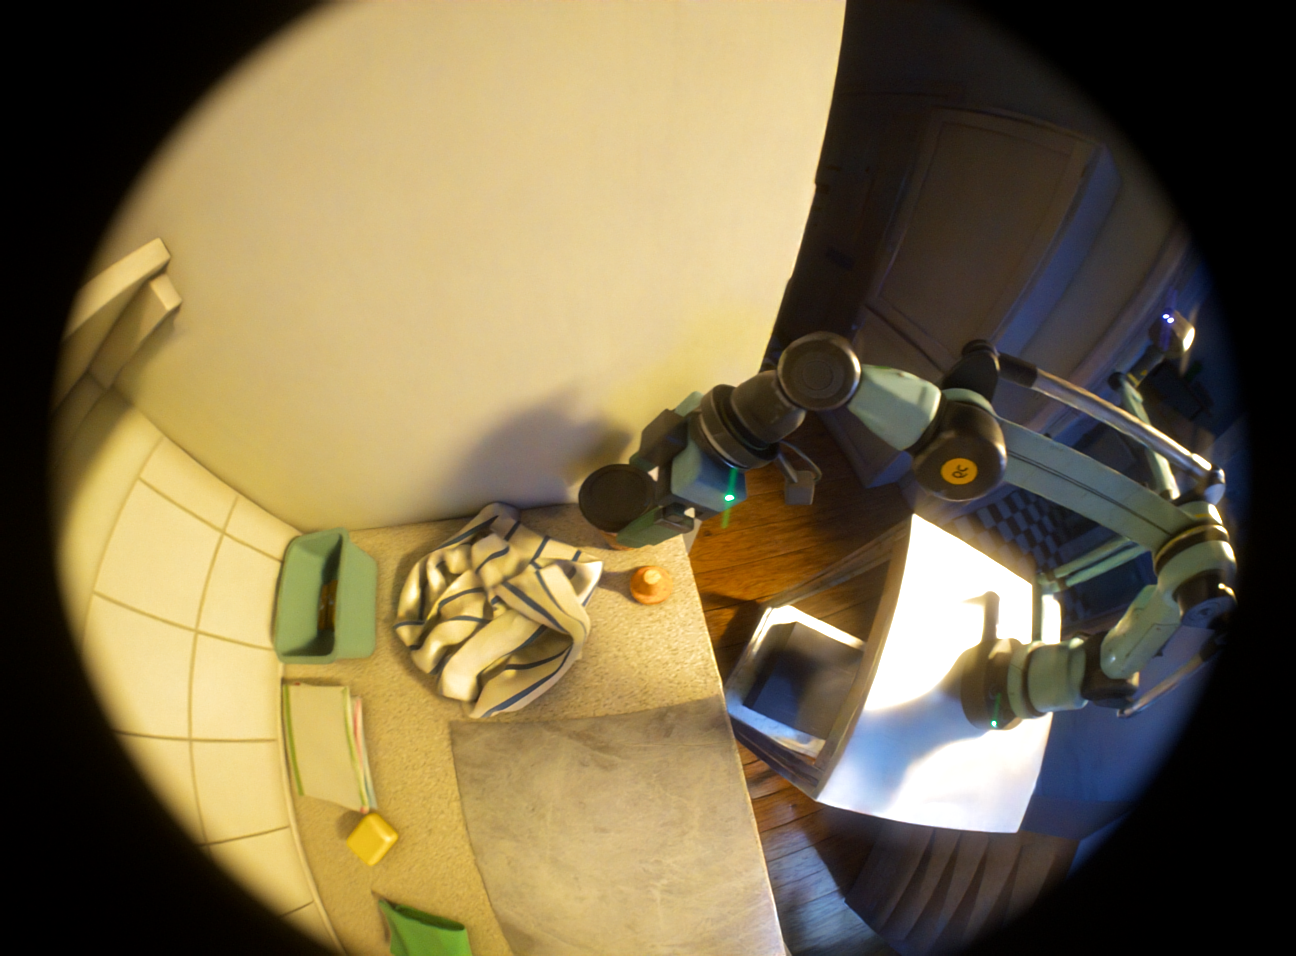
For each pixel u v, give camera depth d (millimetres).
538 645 300
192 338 87
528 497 408
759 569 1266
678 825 197
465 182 111
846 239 1412
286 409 189
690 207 152
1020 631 298
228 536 214
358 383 201
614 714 279
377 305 156
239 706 134
